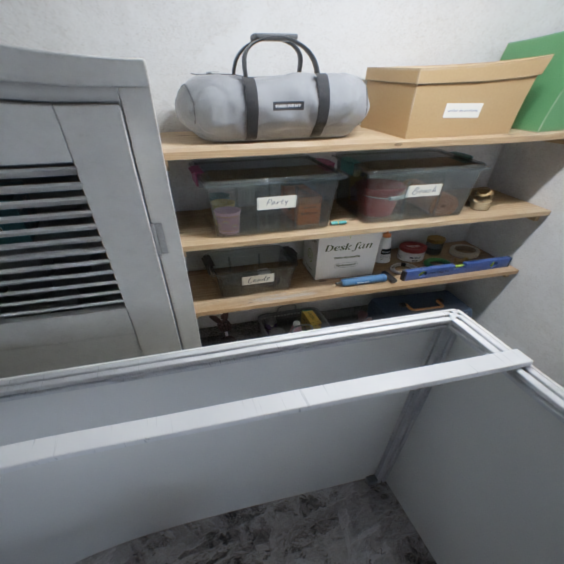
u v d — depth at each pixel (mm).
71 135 519
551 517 700
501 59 1258
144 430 516
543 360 1545
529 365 644
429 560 1131
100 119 515
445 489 976
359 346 796
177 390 743
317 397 567
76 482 877
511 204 1432
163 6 998
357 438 1090
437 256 1666
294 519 1206
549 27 1281
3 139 504
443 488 984
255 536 1165
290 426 949
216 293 1399
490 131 1146
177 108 959
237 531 1176
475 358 643
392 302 1774
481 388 772
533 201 1439
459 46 1232
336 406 939
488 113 1104
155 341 816
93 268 1293
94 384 633
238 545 1146
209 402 796
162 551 1138
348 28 1120
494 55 1279
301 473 1159
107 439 504
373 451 1182
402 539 1165
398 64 1216
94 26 992
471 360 638
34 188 554
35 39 987
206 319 1753
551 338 1490
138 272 690
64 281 1262
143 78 489
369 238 1401
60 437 506
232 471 1036
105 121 518
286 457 1059
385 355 842
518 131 1202
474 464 844
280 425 933
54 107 494
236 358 684
